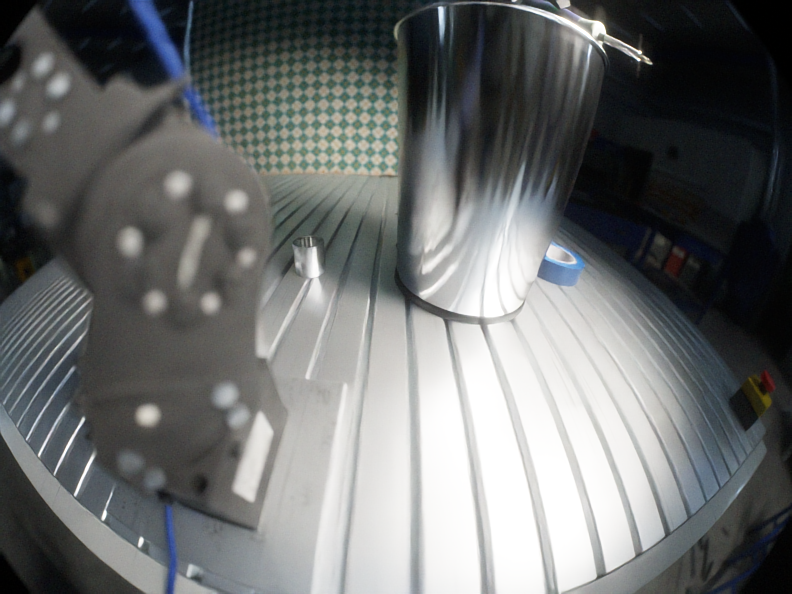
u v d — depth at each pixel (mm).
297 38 750
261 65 814
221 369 85
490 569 104
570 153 178
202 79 811
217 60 765
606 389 223
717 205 1920
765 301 1334
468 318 293
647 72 4124
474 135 182
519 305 306
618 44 108
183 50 5842
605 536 100
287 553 101
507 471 158
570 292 379
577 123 159
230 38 706
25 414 93
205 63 763
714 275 2177
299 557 101
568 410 200
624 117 3801
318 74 861
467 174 204
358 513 135
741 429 114
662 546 72
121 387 52
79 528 58
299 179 986
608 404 200
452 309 294
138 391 56
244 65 803
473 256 247
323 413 184
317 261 349
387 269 390
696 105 2950
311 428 173
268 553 99
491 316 294
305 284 347
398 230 318
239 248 75
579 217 1279
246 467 108
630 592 54
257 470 120
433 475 158
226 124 968
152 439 64
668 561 57
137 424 58
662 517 94
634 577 63
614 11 2458
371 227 534
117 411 51
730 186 1530
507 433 185
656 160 3207
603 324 312
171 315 60
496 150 182
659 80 4078
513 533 120
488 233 228
